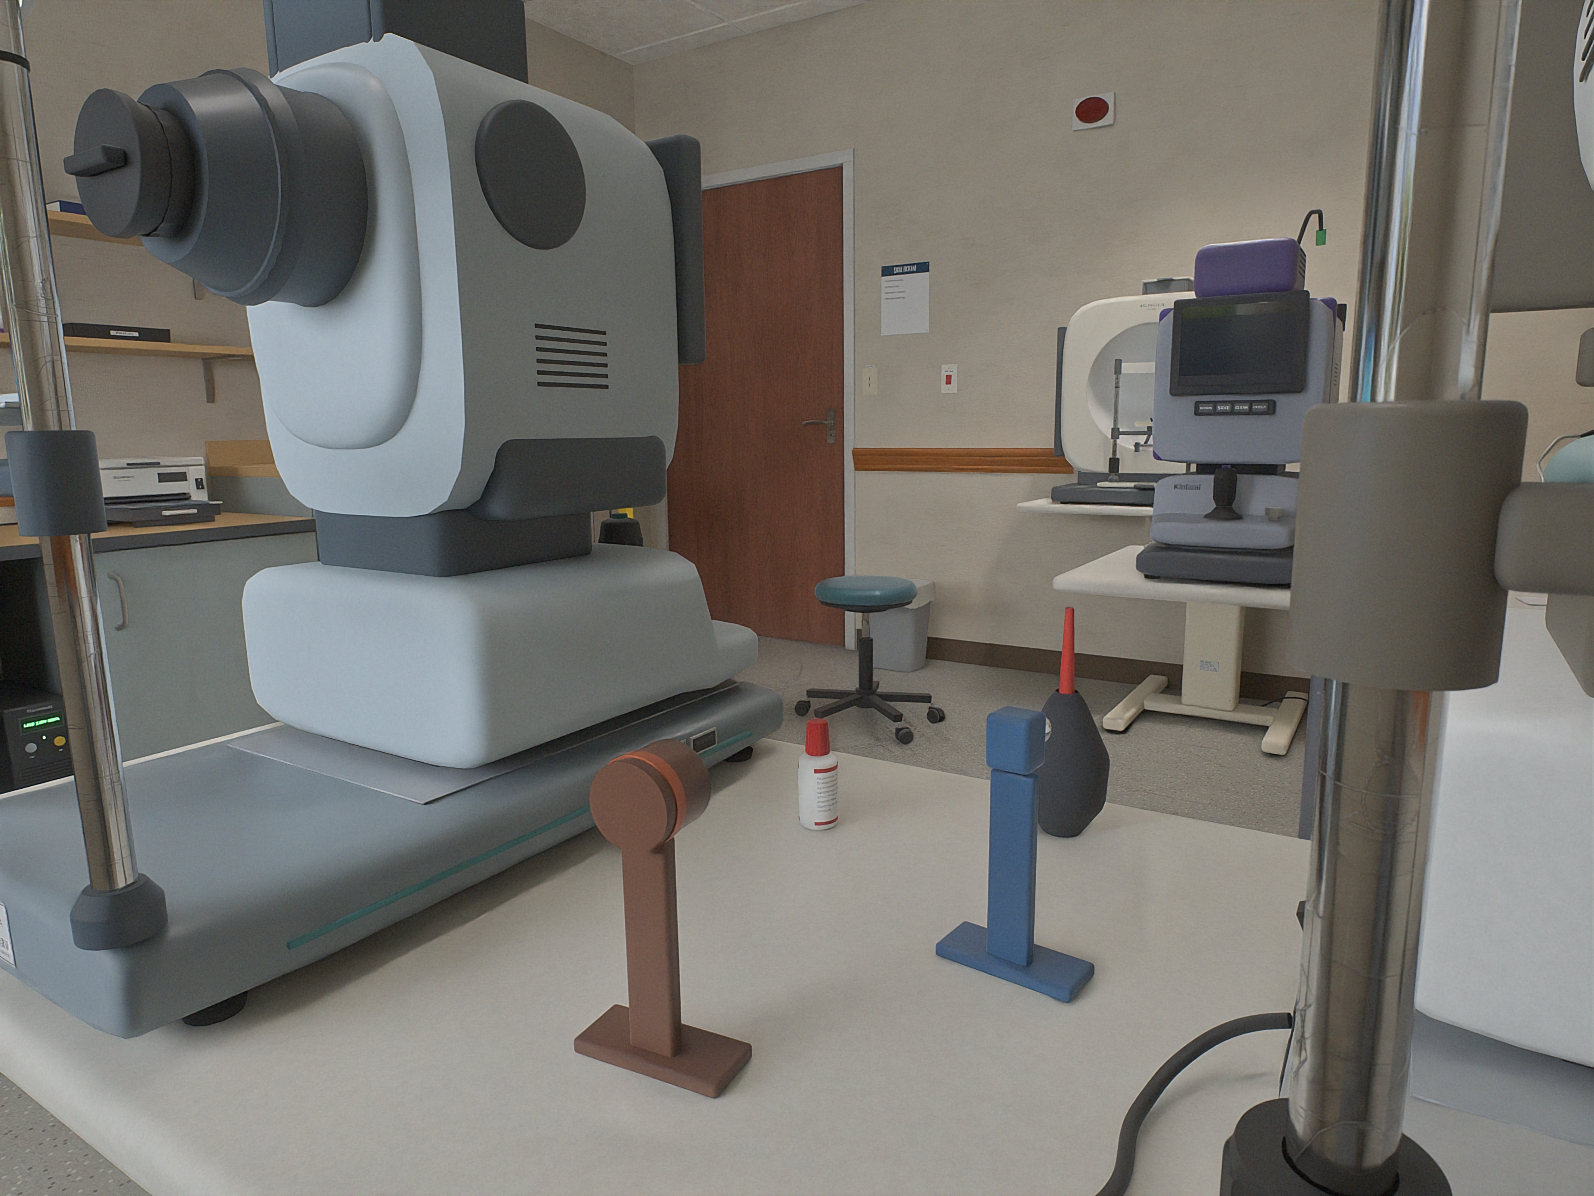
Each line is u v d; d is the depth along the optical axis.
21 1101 1.481
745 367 4.544
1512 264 0.411
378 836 0.496
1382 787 0.139
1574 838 0.282
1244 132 3.322
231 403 3.192
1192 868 0.570
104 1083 0.391
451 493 0.554
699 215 0.689
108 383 2.887
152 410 2.994
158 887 0.401
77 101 2.761
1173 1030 0.418
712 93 4.409
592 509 0.629
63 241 2.762
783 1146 0.353
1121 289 3.612
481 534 0.595
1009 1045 0.409
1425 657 0.129
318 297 0.547
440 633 0.543
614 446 0.635
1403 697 0.136
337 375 0.559
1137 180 3.525
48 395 0.353
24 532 0.355
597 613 0.608
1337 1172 0.150
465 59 0.568
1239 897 0.535
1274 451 1.572
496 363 0.551
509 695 0.553
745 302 4.489
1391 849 0.139
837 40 4.052
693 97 4.465
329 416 0.569
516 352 0.562
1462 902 0.300
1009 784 0.447
